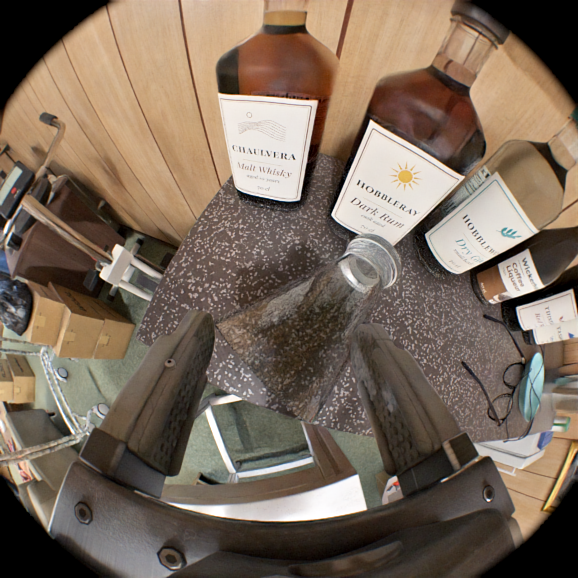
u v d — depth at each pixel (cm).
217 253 19.4
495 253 12.0
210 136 28.6
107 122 23.6
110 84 12.9
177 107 22.0
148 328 16.6
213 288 18.3
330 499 14.7
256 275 19.0
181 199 55.1
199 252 19.3
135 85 15.3
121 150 34.9
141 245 113.2
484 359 18.4
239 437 89.3
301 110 9.3
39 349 78.6
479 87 6.0
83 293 85.4
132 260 51.7
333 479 16.3
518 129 6.4
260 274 19.1
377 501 77.8
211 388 95.9
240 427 91.2
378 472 85.9
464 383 17.4
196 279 18.4
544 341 14.8
